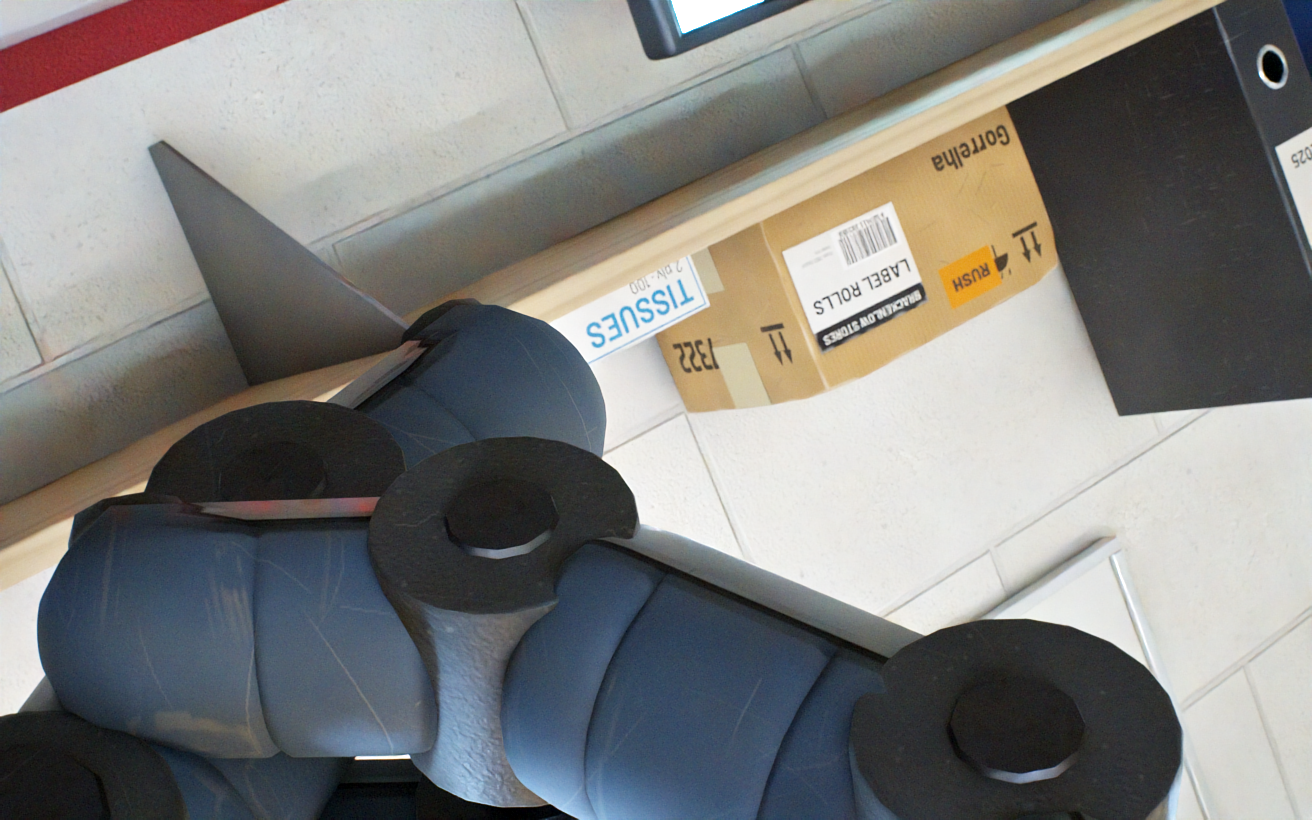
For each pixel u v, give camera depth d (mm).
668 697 124
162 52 1574
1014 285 1663
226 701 133
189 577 133
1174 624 2024
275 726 134
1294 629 2105
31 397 1508
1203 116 1746
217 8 1598
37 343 1513
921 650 123
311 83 1632
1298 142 1725
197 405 1569
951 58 1940
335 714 134
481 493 136
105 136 1548
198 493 154
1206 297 1829
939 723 119
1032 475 1951
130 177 1556
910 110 1572
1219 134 1740
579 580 129
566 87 1742
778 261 1564
